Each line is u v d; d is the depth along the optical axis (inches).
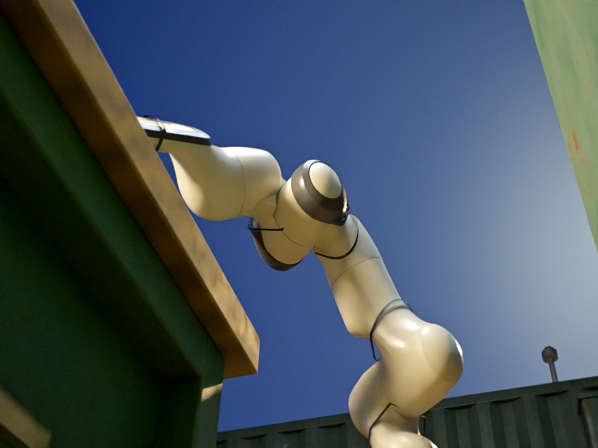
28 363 15.47
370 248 47.67
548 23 25.19
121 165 17.36
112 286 18.20
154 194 18.28
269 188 46.36
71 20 15.47
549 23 24.97
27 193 15.83
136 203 18.30
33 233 16.35
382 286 46.29
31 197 15.92
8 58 14.23
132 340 19.96
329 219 45.68
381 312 45.00
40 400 15.68
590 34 18.49
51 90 15.61
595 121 19.57
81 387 17.32
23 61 14.72
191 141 41.38
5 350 14.79
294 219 45.82
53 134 15.41
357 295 46.09
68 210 16.20
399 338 43.69
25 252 15.95
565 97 23.98
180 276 20.43
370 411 44.67
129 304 18.74
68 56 15.17
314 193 44.65
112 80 16.94
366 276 46.38
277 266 49.07
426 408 43.88
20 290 15.57
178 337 20.13
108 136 16.70
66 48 15.09
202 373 21.54
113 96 16.87
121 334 19.61
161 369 21.03
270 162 46.75
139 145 17.85
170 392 21.45
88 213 16.37
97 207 16.79
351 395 47.75
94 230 16.68
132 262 18.09
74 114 16.25
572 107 22.90
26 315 15.65
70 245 17.07
